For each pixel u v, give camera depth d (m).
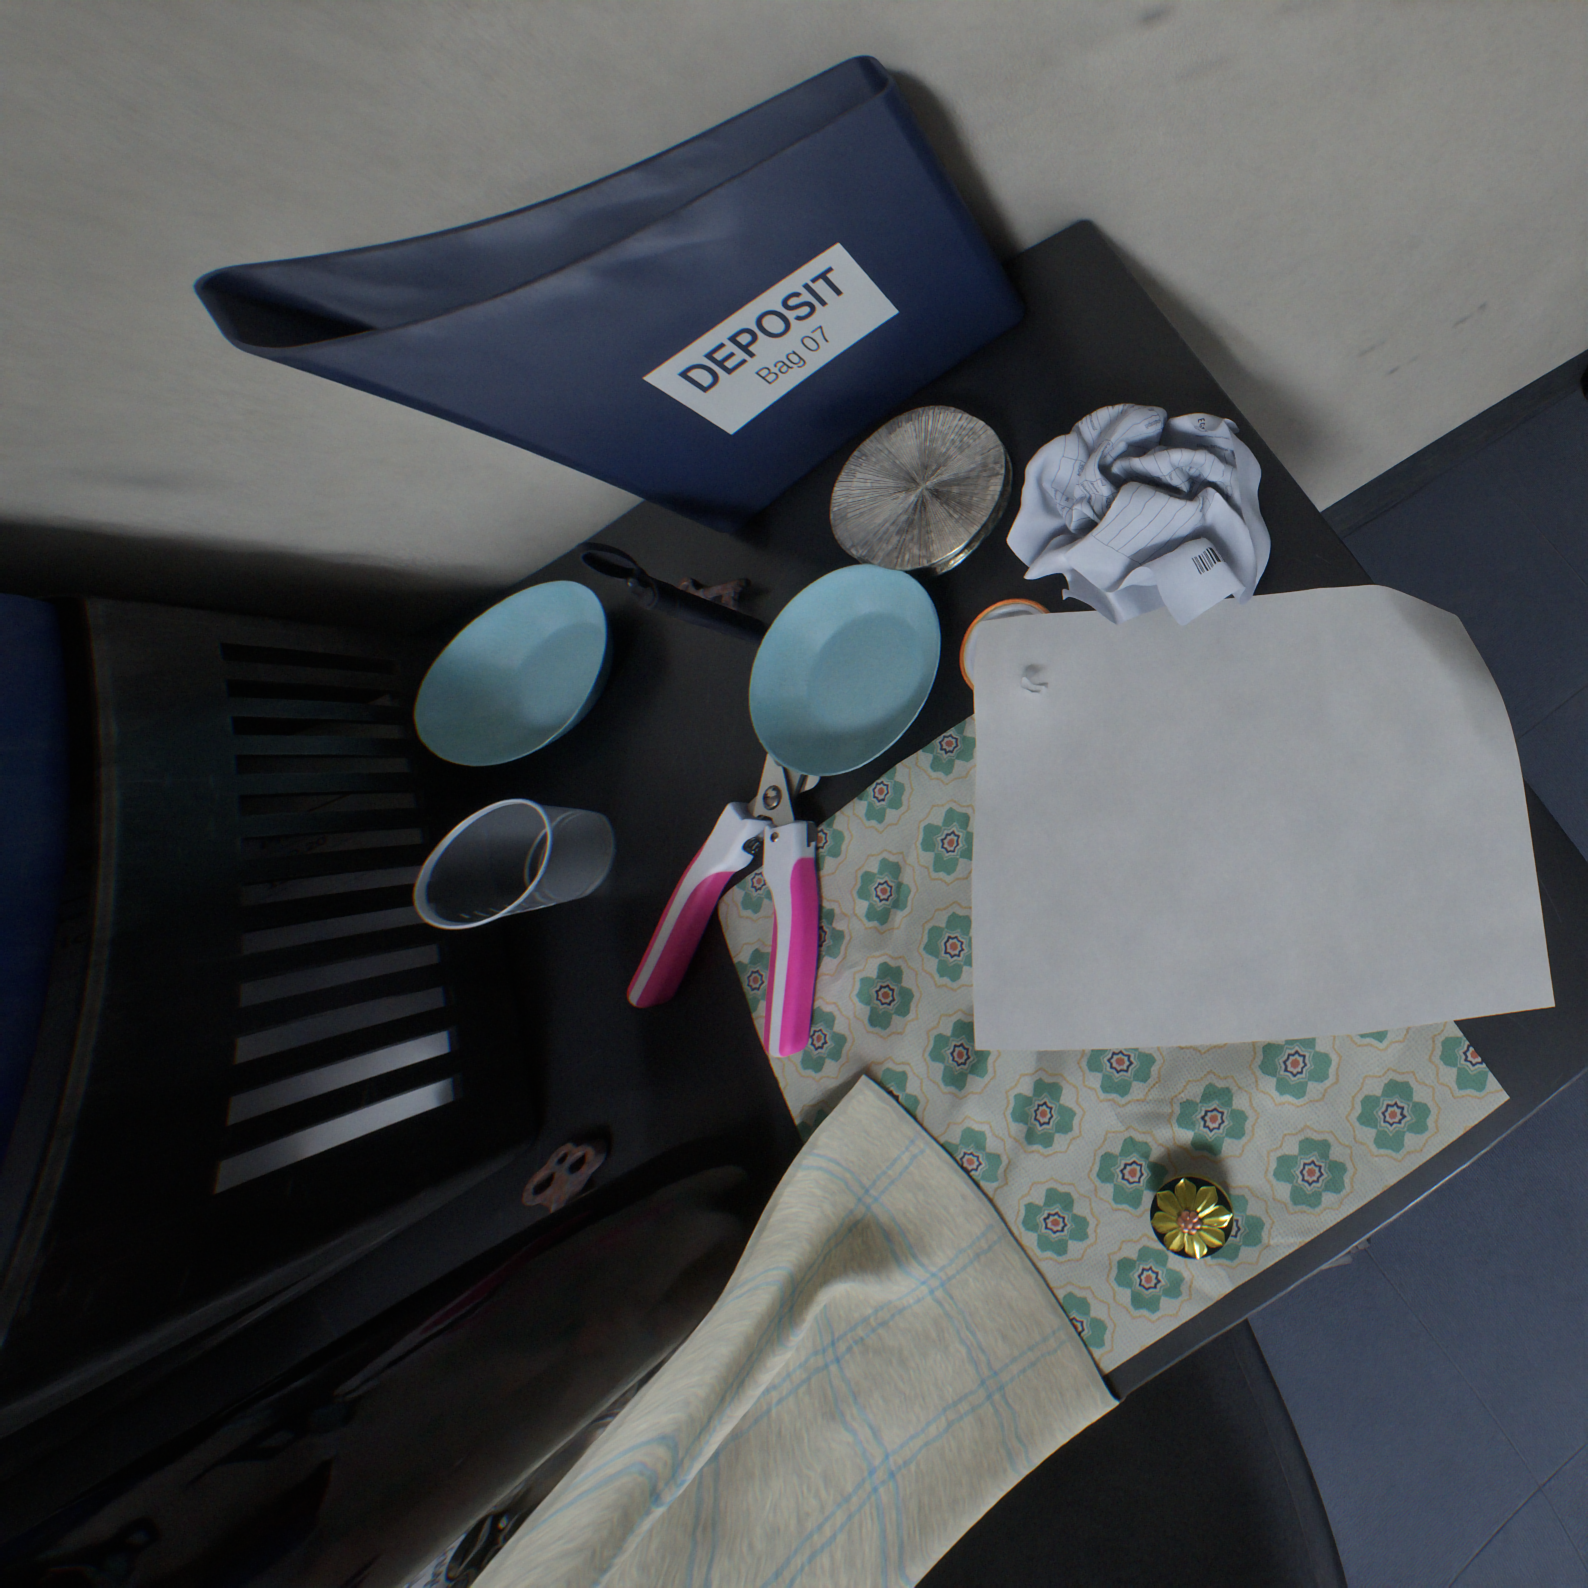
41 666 0.231
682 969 0.251
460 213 0.221
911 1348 0.213
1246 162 0.439
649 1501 0.196
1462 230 0.653
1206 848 0.277
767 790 0.271
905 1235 0.224
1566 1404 0.744
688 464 0.275
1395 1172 0.240
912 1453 0.204
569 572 0.319
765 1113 0.240
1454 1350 0.770
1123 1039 0.254
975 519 0.301
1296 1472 0.407
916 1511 0.199
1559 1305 0.787
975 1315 0.218
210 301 0.184
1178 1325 0.220
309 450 0.249
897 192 0.254
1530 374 1.081
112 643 0.239
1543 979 0.262
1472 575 1.114
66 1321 0.181
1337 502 1.041
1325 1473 0.719
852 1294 0.214
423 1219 0.229
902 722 0.284
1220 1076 0.250
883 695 0.293
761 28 0.225
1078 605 0.311
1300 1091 0.249
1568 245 0.799
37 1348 0.178
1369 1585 0.685
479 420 0.207
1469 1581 0.686
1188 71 0.355
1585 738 1.033
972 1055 0.251
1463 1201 0.836
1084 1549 0.387
